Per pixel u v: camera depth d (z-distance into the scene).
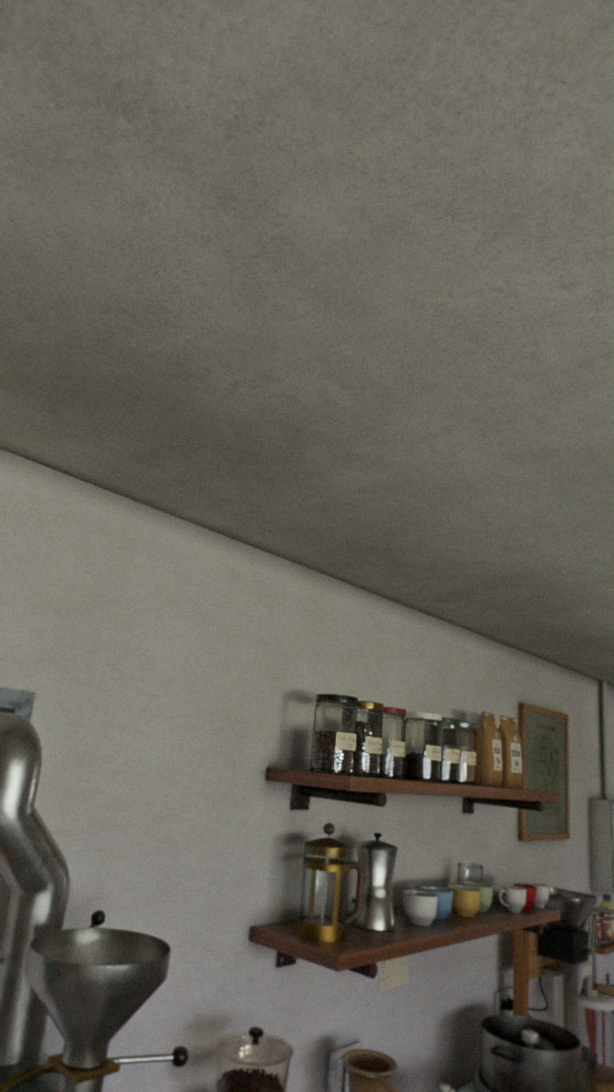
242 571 1.578
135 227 0.652
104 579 1.311
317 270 0.686
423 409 0.930
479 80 0.484
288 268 0.687
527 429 0.957
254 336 0.804
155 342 0.834
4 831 0.958
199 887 1.385
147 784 1.325
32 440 1.145
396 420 0.966
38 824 0.995
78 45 0.486
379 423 0.979
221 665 1.498
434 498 1.227
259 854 1.512
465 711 2.231
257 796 1.529
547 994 2.407
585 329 0.736
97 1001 0.812
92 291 0.751
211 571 1.509
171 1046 1.295
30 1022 0.947
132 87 0.513
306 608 1.724
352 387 0.892
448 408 0.921
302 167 0.569
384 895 1.562
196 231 0.650
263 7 0.450
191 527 1.483
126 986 0.823
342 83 0.495
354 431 1.009
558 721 2.714
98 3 0.457
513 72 0.476
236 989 1.422
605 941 2.592
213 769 1.447
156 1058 0.893
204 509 1.394
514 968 2.125
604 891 2.884
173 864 1.347
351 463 1.117
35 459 1.223
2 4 0.464
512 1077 1.712
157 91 0.515
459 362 0.816
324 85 0.498
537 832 2.468
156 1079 1.264
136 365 0.889
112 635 1.309
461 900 1.782
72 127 0.552
